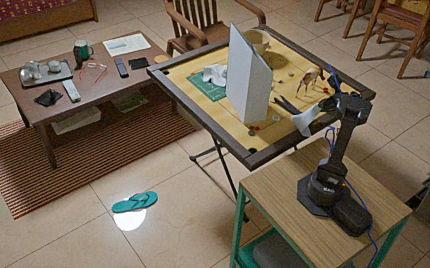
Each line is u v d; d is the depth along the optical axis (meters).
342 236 1.433
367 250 2.171
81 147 2.603
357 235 1.428
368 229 1.452
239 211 1.694
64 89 2.360
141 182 2.425
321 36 3.780
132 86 2.429
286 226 1.450
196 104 1.908
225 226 2.231
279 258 1.831
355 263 2.112
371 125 2.902
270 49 2.326
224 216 2.278
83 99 2.304
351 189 1.589
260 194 1.548
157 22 3.823
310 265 1.379
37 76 2.402
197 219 2.255
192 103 1.912
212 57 2.238
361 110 1.234
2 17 3.221
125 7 4.001
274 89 2.053
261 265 1.875
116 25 3.743
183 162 2.557
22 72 2.455
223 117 1.878
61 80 2.420
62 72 2.476
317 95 2.034
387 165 2.626
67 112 2.241
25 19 3.370
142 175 2.465
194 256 2.093
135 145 2.638
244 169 2.539
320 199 1.487
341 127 1.278
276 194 1.552
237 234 1.812
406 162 2.654
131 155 2.573
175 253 2.100
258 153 1.695
